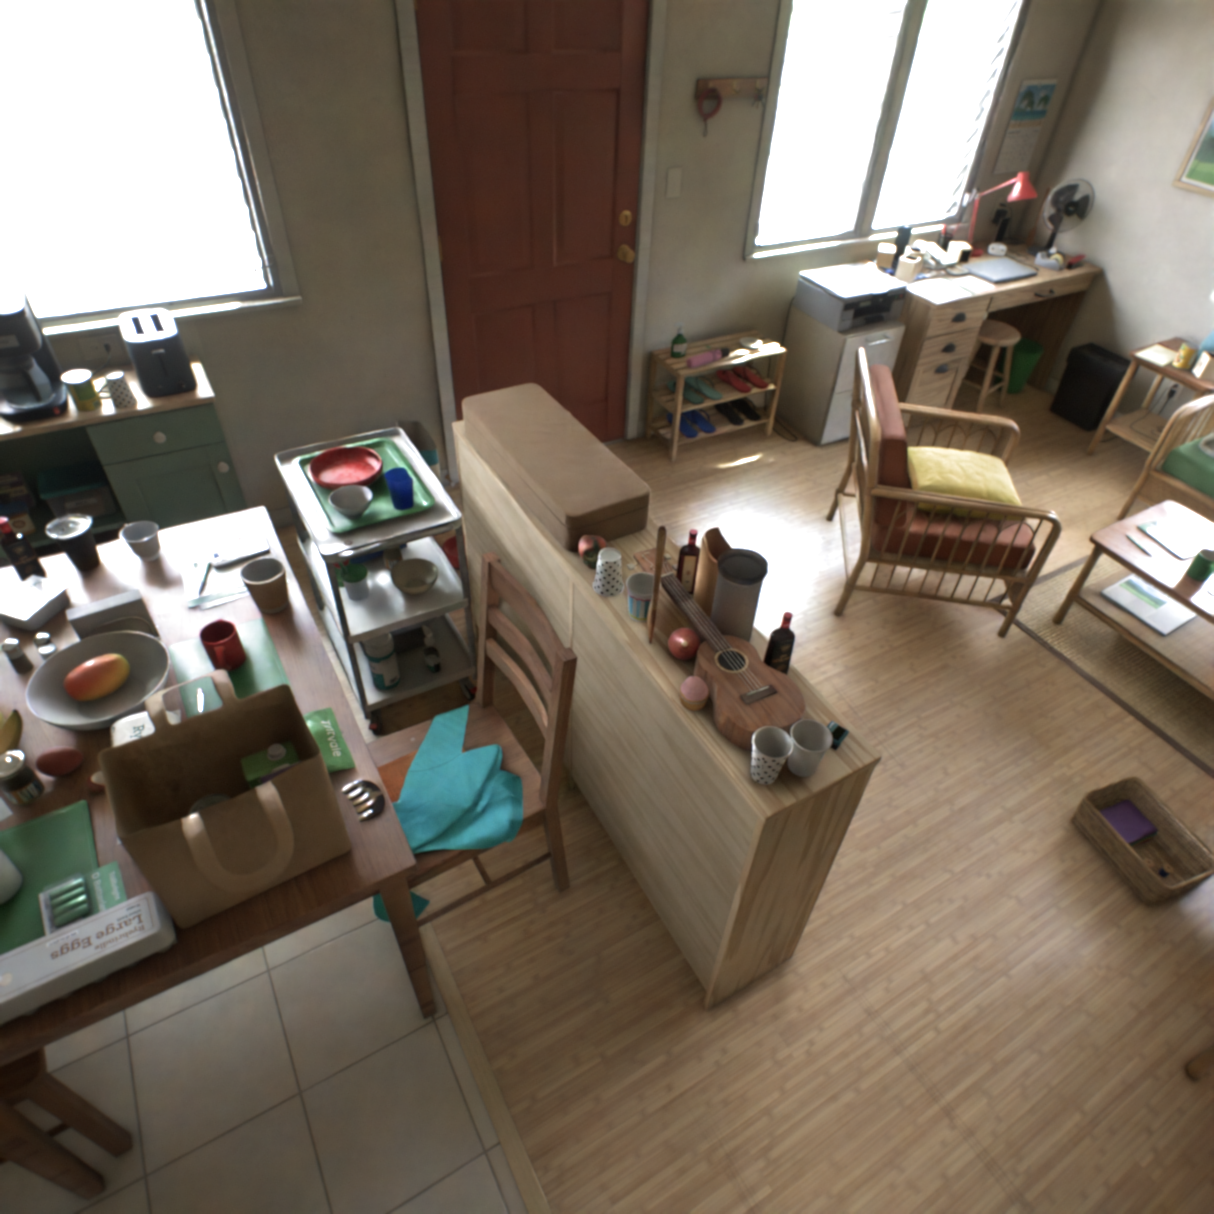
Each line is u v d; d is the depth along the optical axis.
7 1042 1.254
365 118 2.699
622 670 1.868
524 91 2.907
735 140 3.459
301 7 2.437
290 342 3.011
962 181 4.375
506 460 2.150
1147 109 4.015
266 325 2.931
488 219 3.119
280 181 2.682
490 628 2.022
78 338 2.655
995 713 2.926
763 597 3.318
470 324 3.342
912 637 3.198
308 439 3.278
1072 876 2.450
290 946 2.137
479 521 2.517
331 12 2.481
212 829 1.307
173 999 2.020
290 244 2.811
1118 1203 1.832
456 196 3.004
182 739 1.375
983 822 2.573
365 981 2.084
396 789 1.985
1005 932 2.301
